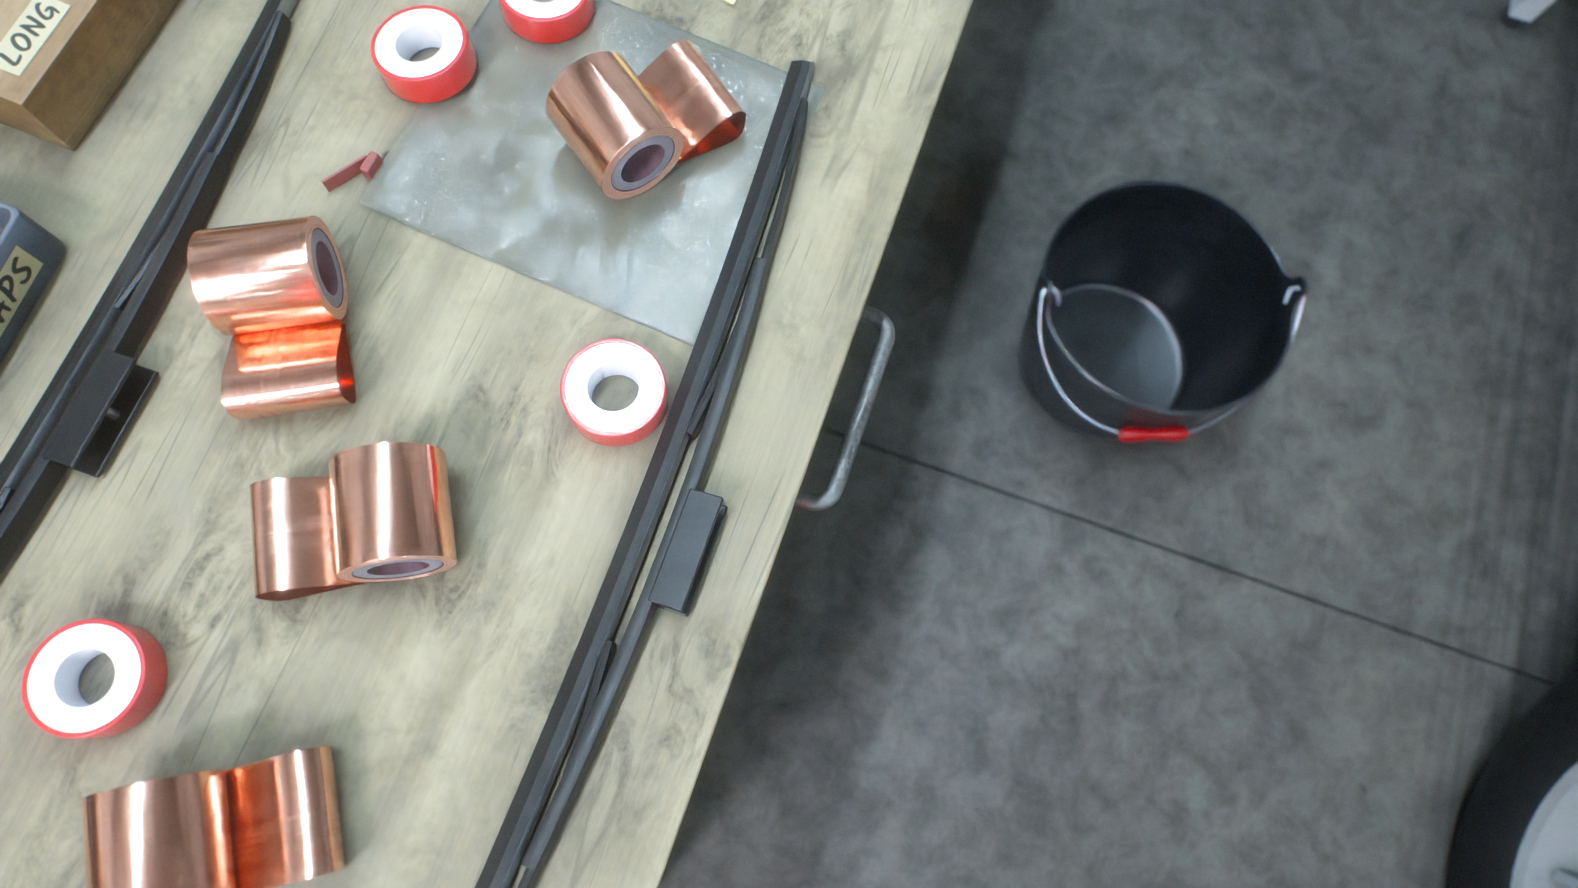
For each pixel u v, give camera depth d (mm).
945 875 1230
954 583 1330
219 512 441
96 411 430
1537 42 1645
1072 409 1313
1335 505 1398
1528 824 1166
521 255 484
